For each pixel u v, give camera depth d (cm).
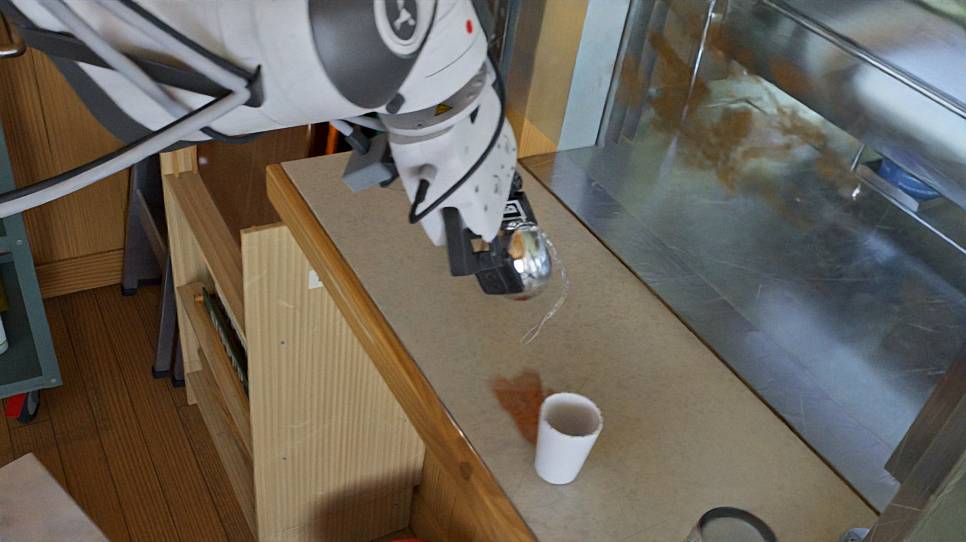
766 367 85.4
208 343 159.8
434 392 77.6
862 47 95.8
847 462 76.8
